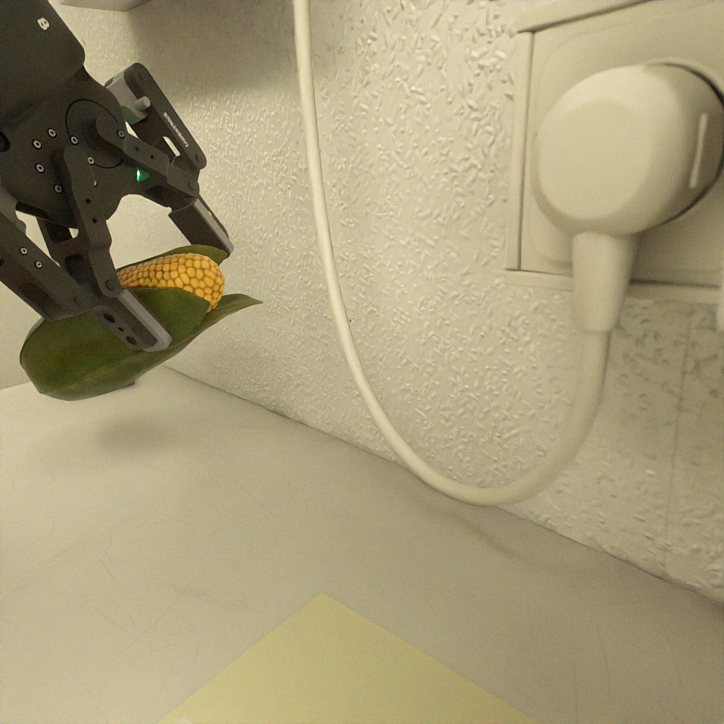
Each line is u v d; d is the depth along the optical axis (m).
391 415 0.355
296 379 0.417
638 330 0.240
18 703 0.225
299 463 0.367
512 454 0.298
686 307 0.226
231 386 0.487
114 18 0.469
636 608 0.243
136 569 0.286
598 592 0.252
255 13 0.354
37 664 0.240
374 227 0.327
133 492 0.352
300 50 0.297
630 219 0.167
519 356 0.281
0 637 0.256
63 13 0.526
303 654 0.231
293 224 0.377
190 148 0.367
